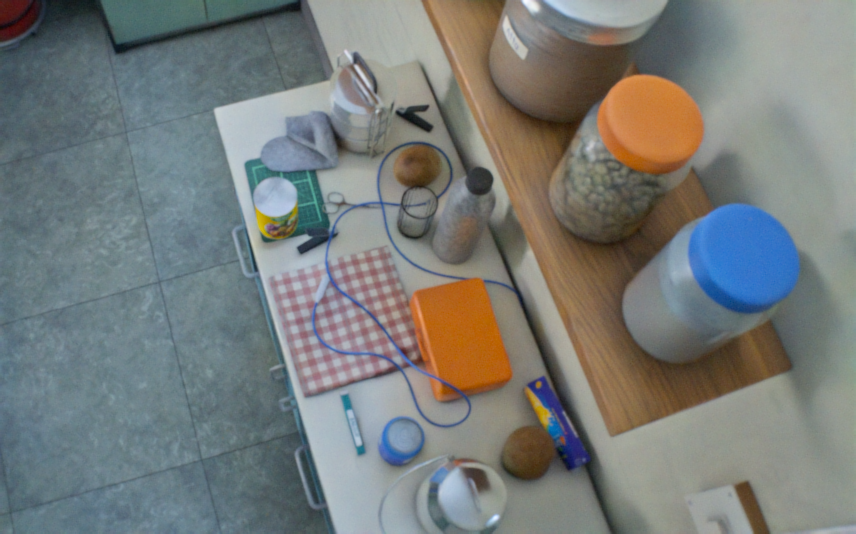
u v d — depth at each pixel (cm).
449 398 129.5
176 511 208.4
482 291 132.8
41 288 233.3
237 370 224.5
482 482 108.7
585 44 68.1
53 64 266.2
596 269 73.8
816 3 56.2
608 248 74.7
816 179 61.6
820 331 65.6
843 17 53.9
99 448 214.7
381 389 132.4
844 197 58.9
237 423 218.4
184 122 257.4
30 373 222.7
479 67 82.9
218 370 224.4
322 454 127.8
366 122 139.3
